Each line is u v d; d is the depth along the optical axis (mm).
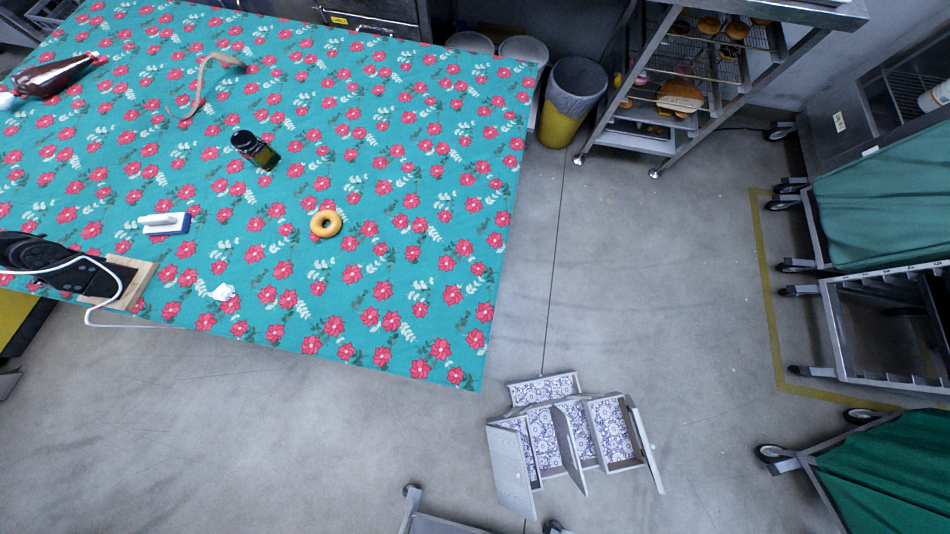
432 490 1141
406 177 795
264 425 1198
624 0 1366
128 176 770
